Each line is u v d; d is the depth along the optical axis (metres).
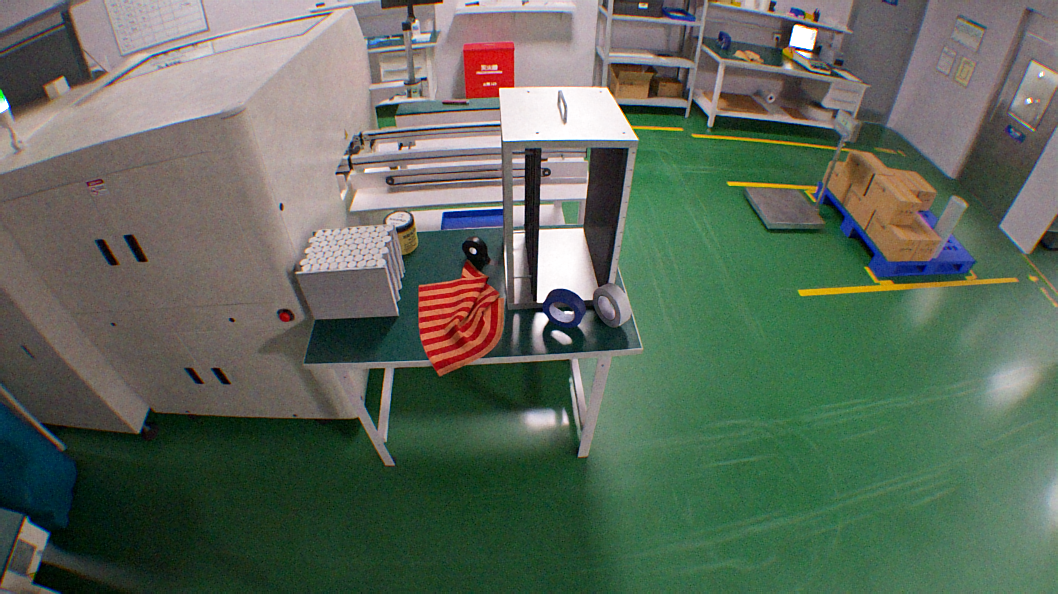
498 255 1.633
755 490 1.762
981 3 2.977
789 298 2.570
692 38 4.031
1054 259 3.061
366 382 2.023
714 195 3.312
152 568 1.376
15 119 1.188
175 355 1.535
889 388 2.092
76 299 1.266
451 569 1.555
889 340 2.332
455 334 1.356
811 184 3.545
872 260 2.781
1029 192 2.951
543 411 2.059
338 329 1.387
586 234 1.640
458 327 1.397
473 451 1.914
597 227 1.452
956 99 3.690
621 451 1.919
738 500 1.736
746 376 2.183
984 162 3.540
